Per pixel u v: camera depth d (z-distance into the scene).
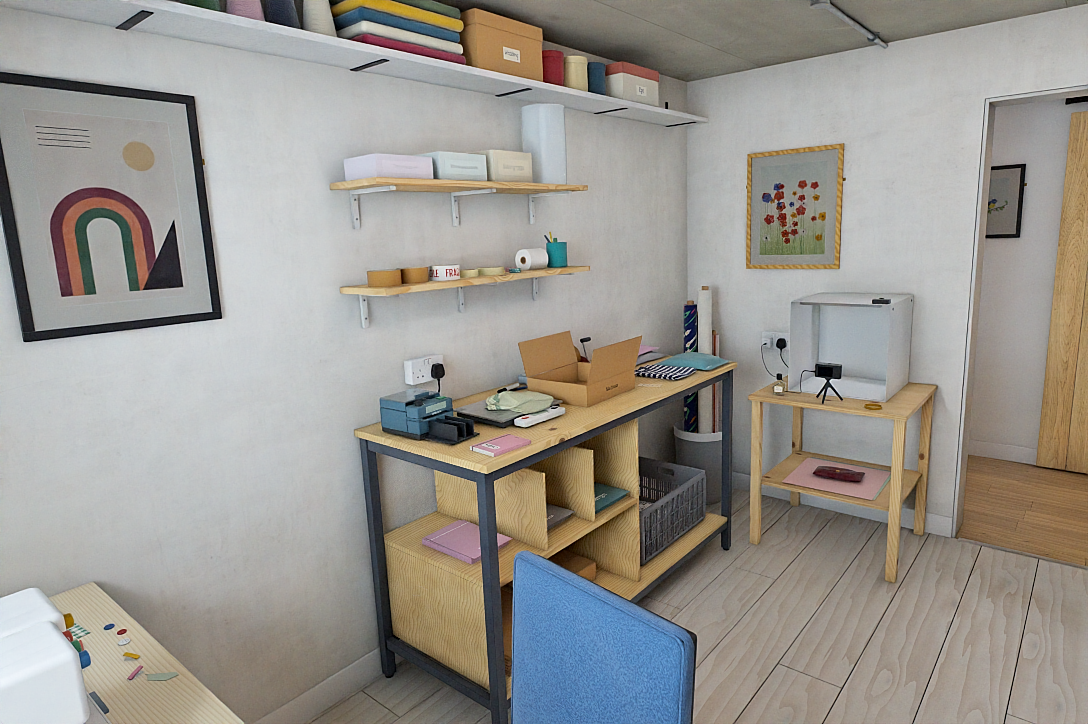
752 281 3.595
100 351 1.611
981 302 4.072
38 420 1.528
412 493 2.403
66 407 1.568
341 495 2.173
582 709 1.205
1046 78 2.664
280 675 2.060
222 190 1.798
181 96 1.683
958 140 2.889
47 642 0.885
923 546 3.098
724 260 3.679
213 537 1.862
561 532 2.247
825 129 3.229
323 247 2.044
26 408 1.509
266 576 1.995
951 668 2.259
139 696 1.198
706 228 3.715
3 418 1.479
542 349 2.573
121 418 1.659
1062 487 3.686
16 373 1.489
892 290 3.158
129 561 1.702
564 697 1.238
